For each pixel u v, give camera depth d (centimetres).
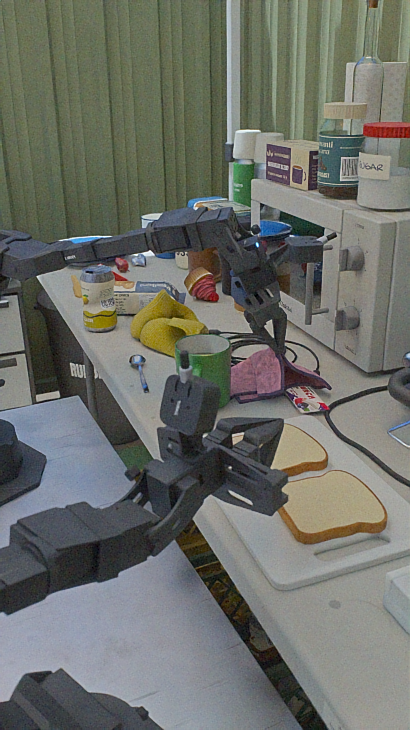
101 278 125.4
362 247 103.2
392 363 108.9
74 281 159.2
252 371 108.8
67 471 120.4
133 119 241.0
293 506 74.7
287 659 61.9
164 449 70.0
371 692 55.0
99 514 57.0
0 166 228.4
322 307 117.5
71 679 62.6
